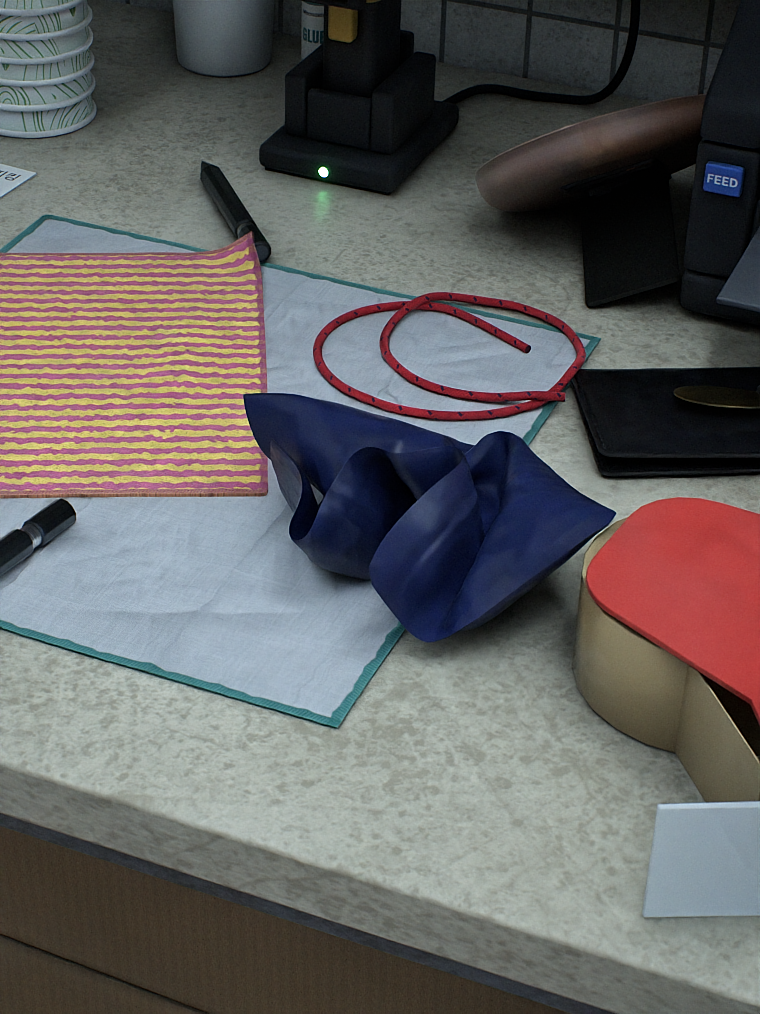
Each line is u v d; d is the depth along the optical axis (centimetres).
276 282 116.0
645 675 82.7
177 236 120.6
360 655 88.6
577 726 85.3
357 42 124.4
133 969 120.7
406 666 88.3
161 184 126.2
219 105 136.2
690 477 101.0
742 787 77.9
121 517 96.6
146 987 121.2
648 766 83.4
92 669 87.5
